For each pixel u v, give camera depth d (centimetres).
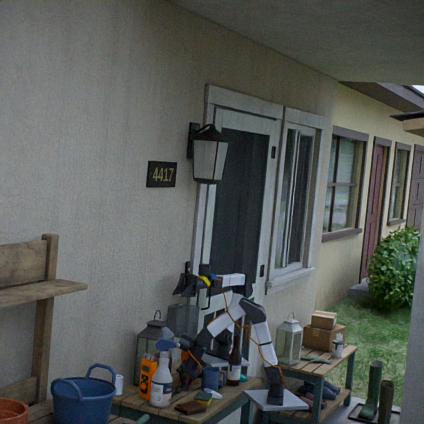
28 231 261.7
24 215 258.8
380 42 387.2
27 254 252.3
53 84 265.1
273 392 322.7
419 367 256.6
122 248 320.0
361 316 887.3
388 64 465.7
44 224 269.4
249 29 384.2
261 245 463.7
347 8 310.7
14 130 249.2
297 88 500.0
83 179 288.2
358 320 852.0
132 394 318.9
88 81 284.0
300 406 318.0
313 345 539.1
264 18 350.2
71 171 280.6
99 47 288.0
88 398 236.0
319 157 555.4
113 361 323.8
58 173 273.5
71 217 283.9
